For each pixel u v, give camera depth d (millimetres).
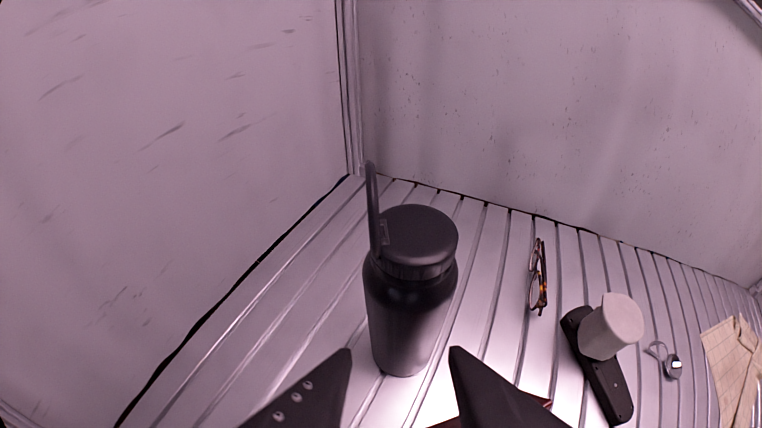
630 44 247
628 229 419
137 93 179
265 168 397
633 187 370
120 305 200
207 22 220
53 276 118
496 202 545
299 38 364
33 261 93
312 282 412
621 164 368
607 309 230
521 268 409
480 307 357
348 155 609
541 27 313
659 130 289
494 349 304
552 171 451
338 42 448
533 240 471
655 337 265
